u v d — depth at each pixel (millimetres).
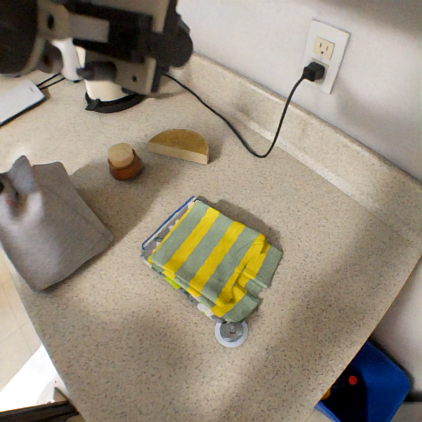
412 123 369
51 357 368
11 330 1212
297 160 577
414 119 363
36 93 742
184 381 354
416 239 455
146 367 365
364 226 483
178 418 326
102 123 667
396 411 675
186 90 733
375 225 483
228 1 483
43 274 398
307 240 472
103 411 329
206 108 684
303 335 384
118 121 668
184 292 413
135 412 330
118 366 365
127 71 111
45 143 637
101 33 96
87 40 105
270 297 419
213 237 447
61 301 419
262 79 556
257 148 599
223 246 441
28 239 368
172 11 99
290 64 479
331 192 528
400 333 691
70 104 726
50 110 717
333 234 476
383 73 359
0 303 1290
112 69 112
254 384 349
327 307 405
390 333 730
